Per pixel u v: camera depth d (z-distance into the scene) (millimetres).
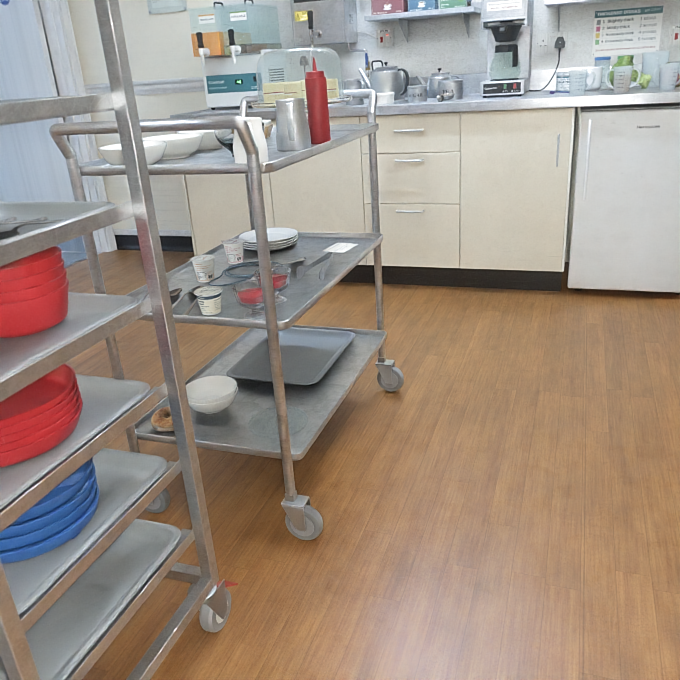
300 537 1650
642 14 3114
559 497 1749
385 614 1417
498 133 2966
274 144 1795
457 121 3003
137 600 1134
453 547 1597
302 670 1299
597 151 2874
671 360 2458
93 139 4301
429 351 2672
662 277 2989
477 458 1943
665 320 2814
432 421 2156
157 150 1473
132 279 3897
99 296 1130
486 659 1296
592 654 1291
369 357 2078
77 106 917
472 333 2816
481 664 1286
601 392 2265
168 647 1195
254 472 1949
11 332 1000
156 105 4111
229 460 2017
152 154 1468
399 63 3550
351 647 1343
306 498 1626
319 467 1951
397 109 3044
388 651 1328
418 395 2329
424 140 3083
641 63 3183
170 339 1131
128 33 3986
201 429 1759
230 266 1930
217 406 1797
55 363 912
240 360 2109
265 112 3253
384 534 1657
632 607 1392
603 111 2810
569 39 3252
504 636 1344
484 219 3135
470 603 1431
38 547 1009
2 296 968
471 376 2440
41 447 982
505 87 3035
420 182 3165
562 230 3040
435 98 3315
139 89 4082
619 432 2024
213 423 1785
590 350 2583
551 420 2115
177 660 1341
